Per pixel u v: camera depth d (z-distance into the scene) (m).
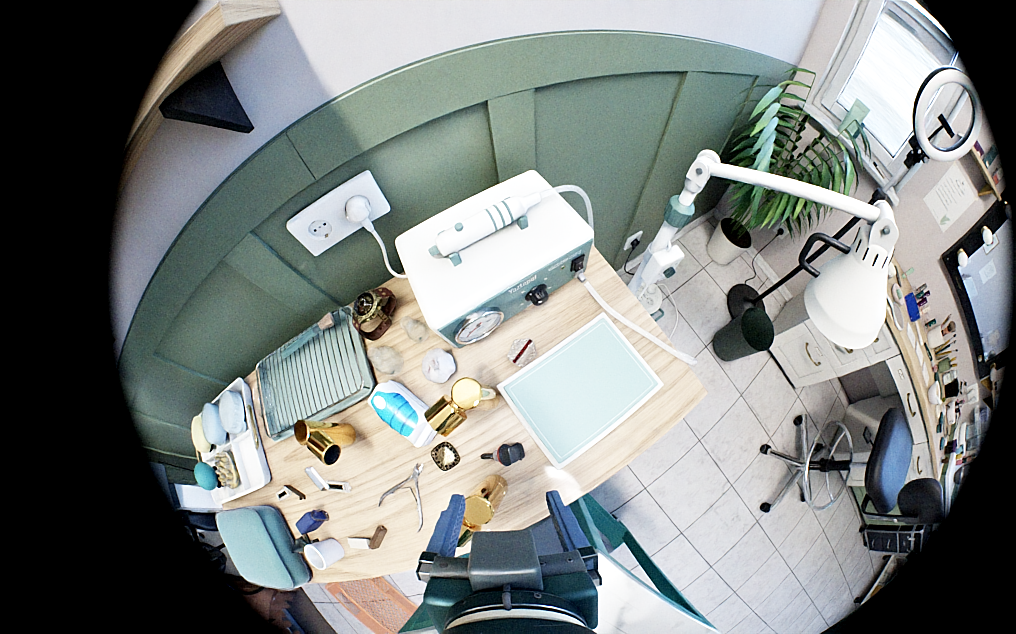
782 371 1.150
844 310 0.246
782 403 1.061
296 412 0.274
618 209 0.847
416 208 0.410
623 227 0.985
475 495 0.212
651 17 0.320
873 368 0.802
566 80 0.362
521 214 0.346
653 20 0.327
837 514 0.635
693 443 0.995
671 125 0.611
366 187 0.302
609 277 0.465
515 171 0.470
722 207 1.567
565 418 0.341
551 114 0.417
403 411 0.291
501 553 0.079
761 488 0.847
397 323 0.404
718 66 0.489
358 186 0.292
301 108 0.175
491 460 0.318
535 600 0.055
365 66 0.194
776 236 1.267
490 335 0.407
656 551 0.740
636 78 0.436
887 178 0.589
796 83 0.607
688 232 1.557
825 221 0.956
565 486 0.306
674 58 0.416
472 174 0.429
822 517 0.662
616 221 0.910
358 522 0.232
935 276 0.402
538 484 0.306
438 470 0.302
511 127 0.387
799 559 0.544
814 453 0.826
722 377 1.144
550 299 0.441
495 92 0.320
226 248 0.184
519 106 0.362
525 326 0.417
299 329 0.398
